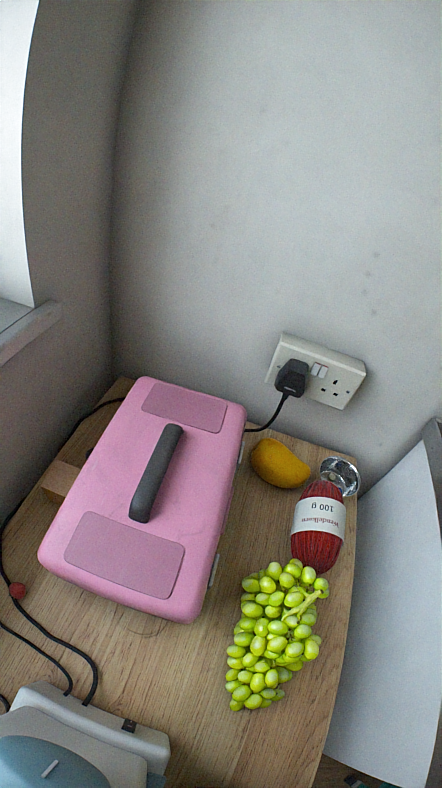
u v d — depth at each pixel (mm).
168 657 274
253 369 524
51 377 420
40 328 323
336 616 341
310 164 292
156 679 249
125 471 314
